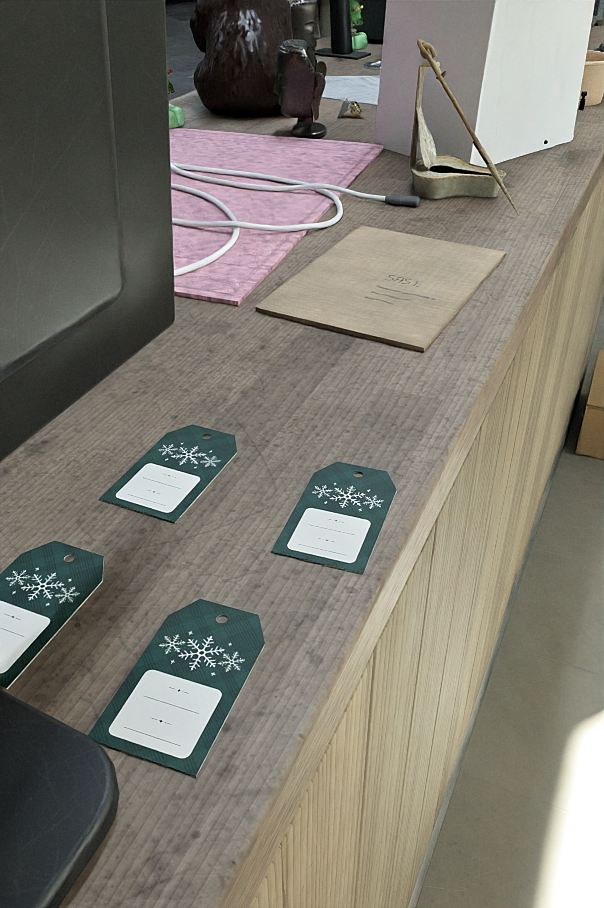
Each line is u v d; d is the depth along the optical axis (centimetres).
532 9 91.8
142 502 46.9
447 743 100.8
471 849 125.1
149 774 33.0
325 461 50.3
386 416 54.4
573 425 219.2
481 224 83.2
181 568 42.7
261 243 78.0
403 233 80.0
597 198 113.3
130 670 37.3
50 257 27.4
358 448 51.4
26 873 28.4
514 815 129.5
